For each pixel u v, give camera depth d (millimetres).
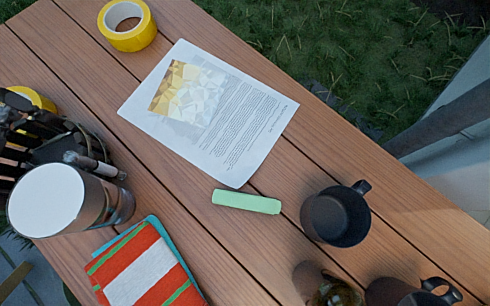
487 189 494
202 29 548
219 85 506
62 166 301
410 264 408
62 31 550
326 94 1139
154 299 368
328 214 426
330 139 471
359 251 415
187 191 447
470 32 1235
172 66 520
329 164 458
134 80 513
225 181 445
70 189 292
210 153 466
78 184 294
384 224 426
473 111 459
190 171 457
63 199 289
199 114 488
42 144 420
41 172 299
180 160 463
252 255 415
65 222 282
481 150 487
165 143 472
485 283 399
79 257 417
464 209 590
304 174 453
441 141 699
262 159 460
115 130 482
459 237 419
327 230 418
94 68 522
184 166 460
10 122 334
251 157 463
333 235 416
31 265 941
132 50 528
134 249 387
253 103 494
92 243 423
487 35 1224
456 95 918
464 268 405
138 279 376
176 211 437
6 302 917
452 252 412
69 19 559
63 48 537
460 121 492
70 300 682
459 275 403
